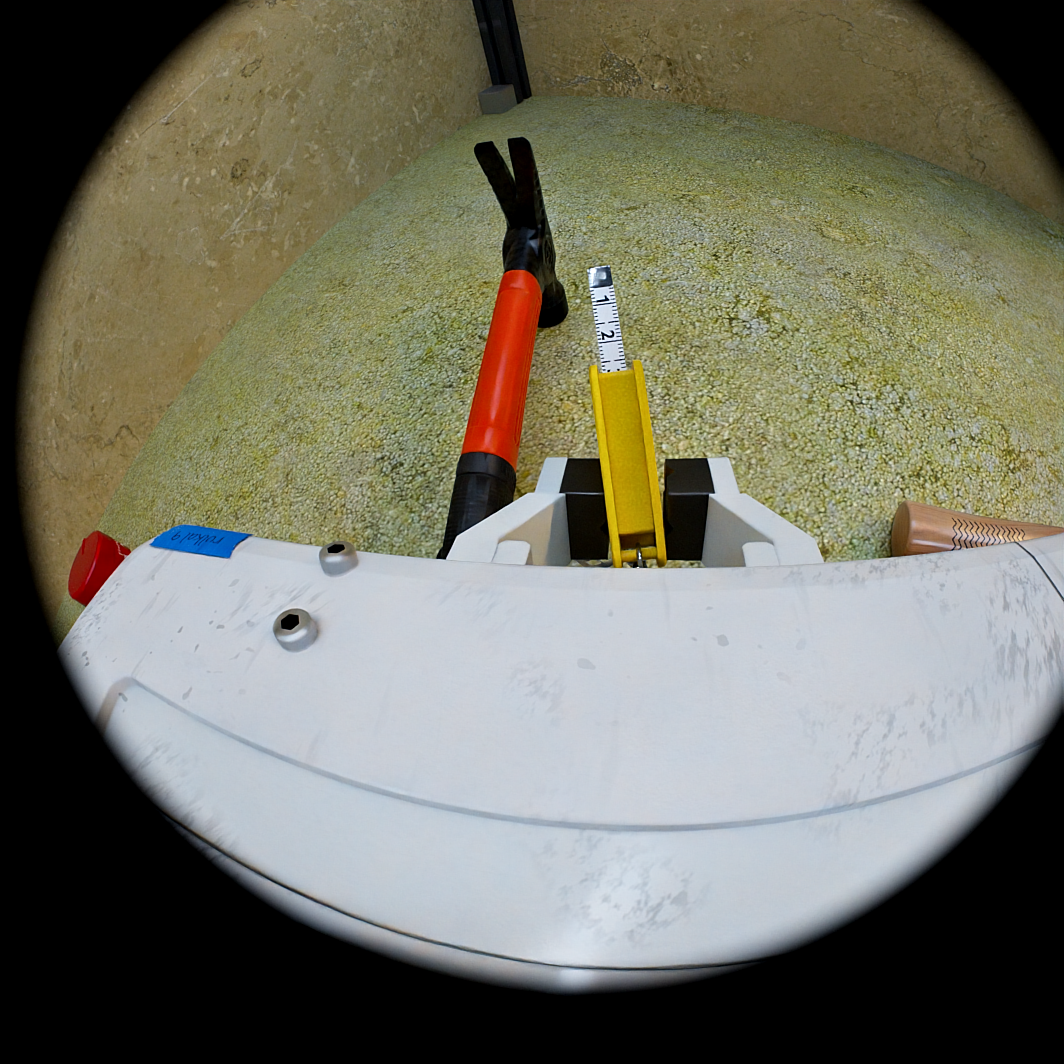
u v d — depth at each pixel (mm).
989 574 53
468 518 187
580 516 102
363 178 473
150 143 233
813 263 329
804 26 373
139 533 274
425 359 320
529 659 53
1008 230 346
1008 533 174
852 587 57
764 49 425
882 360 272
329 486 274
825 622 53
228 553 69
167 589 60
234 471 292
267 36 274
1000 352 263
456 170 487
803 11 356
